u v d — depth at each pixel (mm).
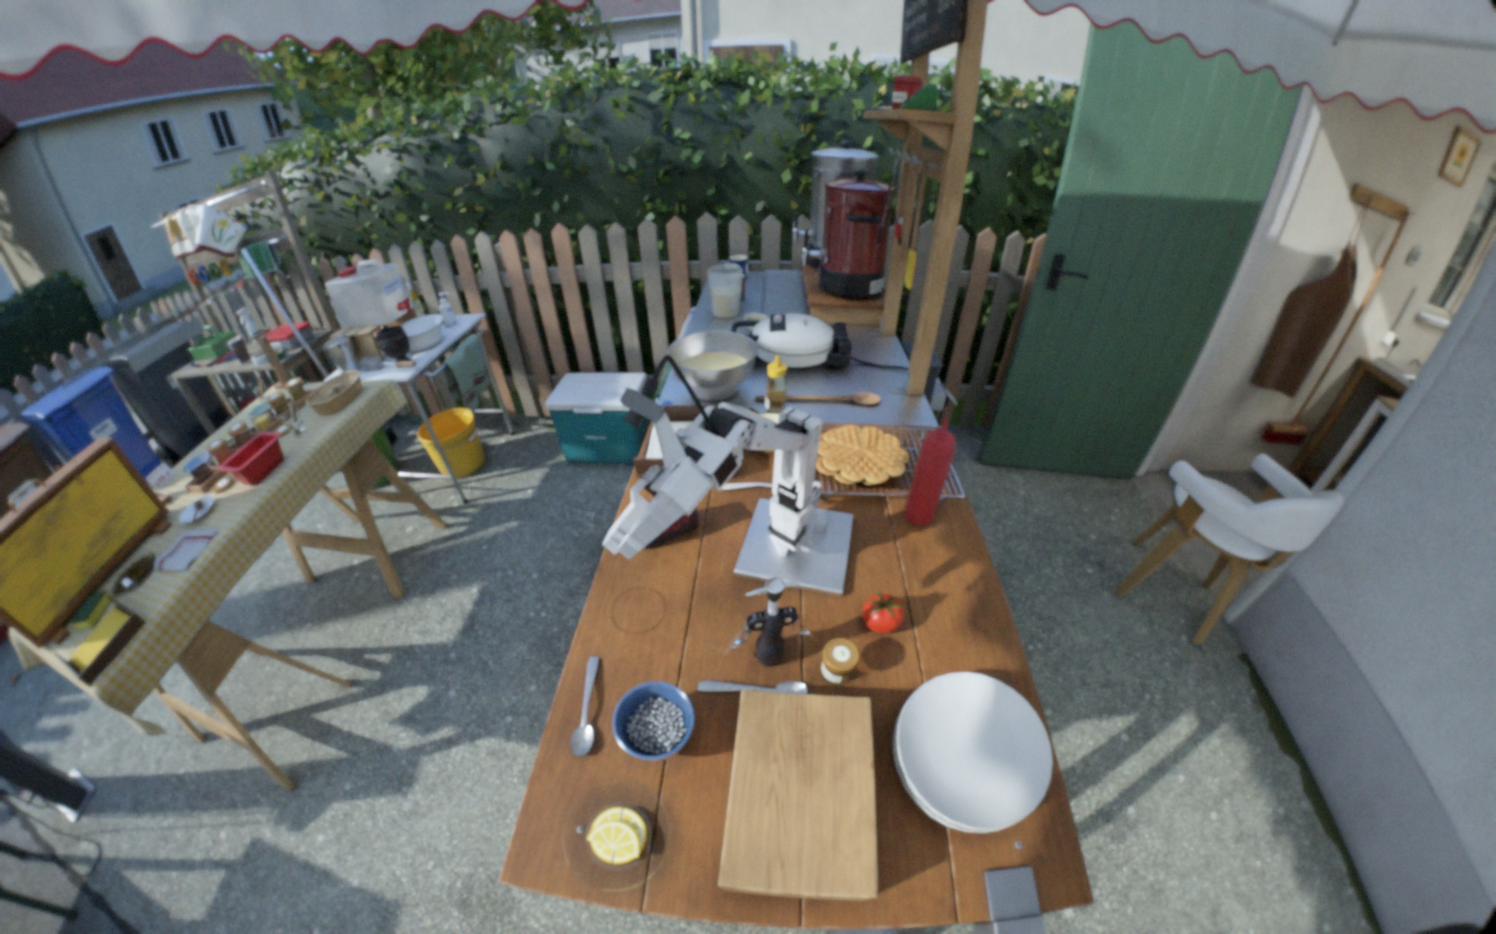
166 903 704
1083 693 1317
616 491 2184
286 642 1487
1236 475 2109
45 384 1588
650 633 647
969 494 2100
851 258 1327
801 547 744
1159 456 2101
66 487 685
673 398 1136
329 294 2187
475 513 2079
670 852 427
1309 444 1914
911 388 1114
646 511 407
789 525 674
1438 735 566
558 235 1969
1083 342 1770
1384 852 599
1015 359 1893
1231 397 1846
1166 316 1602
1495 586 497
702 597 695
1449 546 635
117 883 686
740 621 661
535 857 416
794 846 385
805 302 1626
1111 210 1429
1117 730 1200
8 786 737
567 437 2252
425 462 2394
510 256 2039
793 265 1989
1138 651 1402
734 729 538
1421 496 728
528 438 2539
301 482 1180
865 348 1331
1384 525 840
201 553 880
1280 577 1214
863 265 1336
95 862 702
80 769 904
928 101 763
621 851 415
